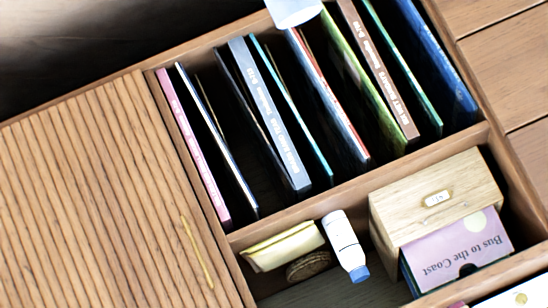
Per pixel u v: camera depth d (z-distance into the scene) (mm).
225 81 2495
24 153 2324
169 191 2282
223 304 2206
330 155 2779
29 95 2698
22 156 2326
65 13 2470
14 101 2693
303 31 2515
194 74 2483
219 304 2210
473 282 2200
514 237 2484
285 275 2595
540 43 2322
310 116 2812
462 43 2333
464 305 2228
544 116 2283
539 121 2273
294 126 2456
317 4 714
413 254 2355
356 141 2328
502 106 2287
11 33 2451
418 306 2193
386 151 2539
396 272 2476
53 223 2276
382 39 2432
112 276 2238
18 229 2279
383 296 2669
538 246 2212
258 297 2656
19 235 2277
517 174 2268
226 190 2770
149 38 2698
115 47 2671
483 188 2335
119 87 2353
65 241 2267
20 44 2501
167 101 2489
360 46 2391
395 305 2661
